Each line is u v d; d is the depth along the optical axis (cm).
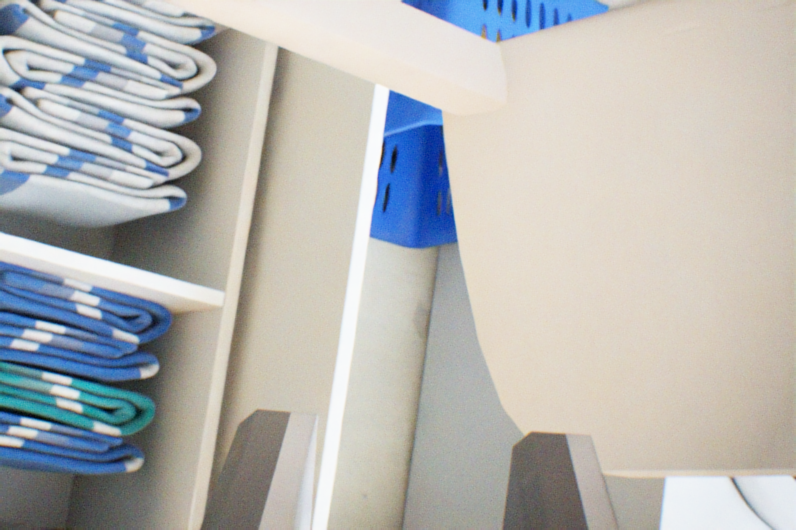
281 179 197.0
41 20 194.2
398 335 251.0
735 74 57.9
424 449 245.4
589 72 64.0
